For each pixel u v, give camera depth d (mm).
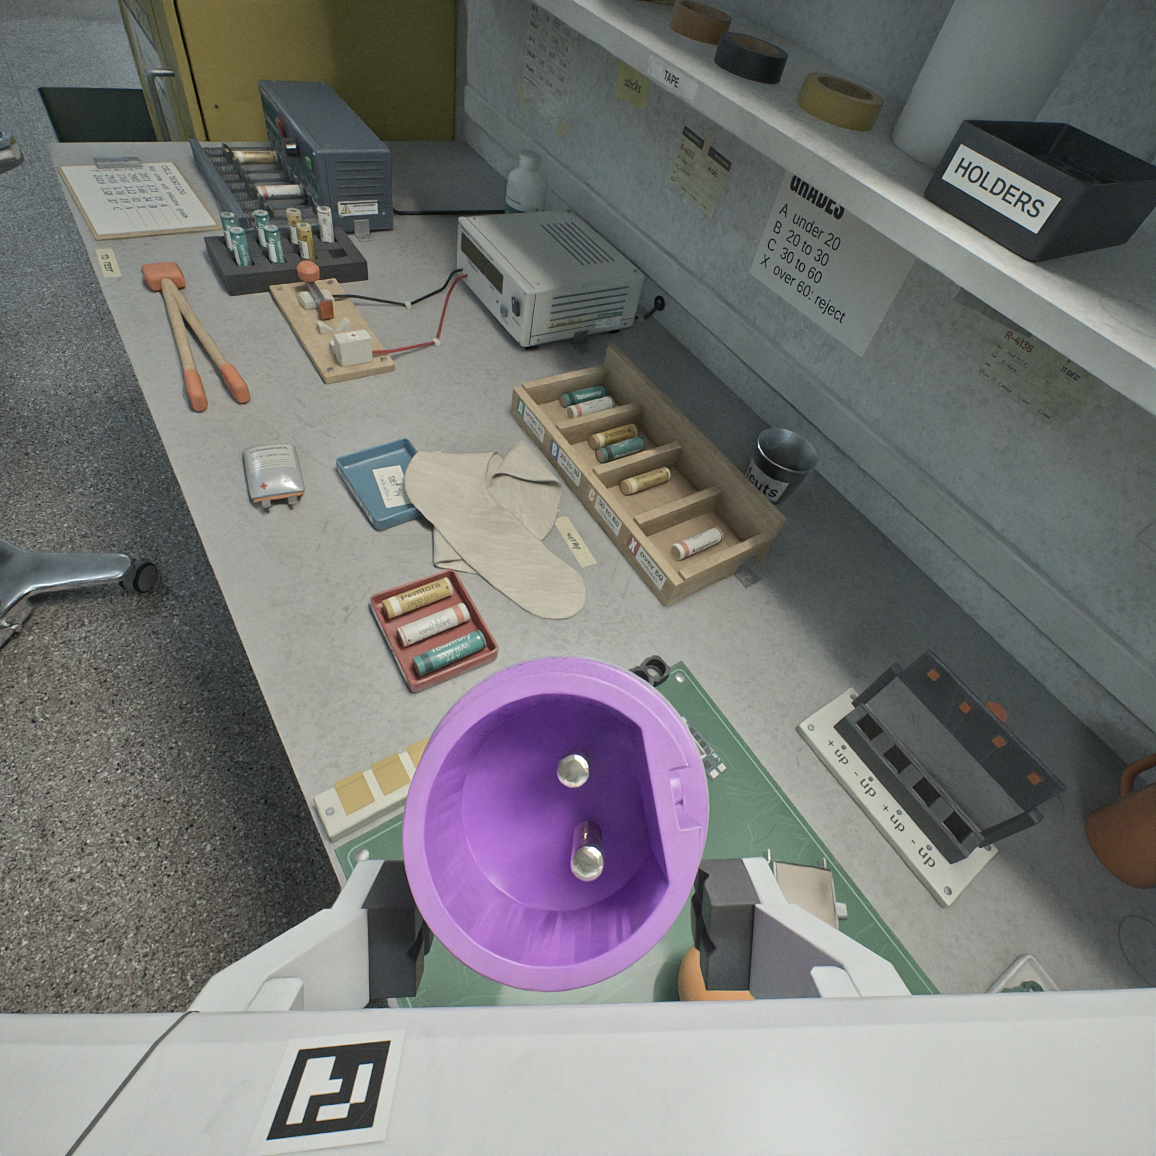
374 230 1045
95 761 1268
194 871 1190
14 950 1064
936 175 455
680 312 1007
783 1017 81
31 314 2011
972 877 558
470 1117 66
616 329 987
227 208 955
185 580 1556
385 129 1346
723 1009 82
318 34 1171
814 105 544
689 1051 75
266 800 1292
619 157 1001
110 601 1481
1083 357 387
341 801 480
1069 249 444
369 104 1297
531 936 104
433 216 1118
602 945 97
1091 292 419
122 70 3243
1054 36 452
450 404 815
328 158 922
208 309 830
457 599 631
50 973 1056
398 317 908
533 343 908
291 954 98
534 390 808
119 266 845
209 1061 71
